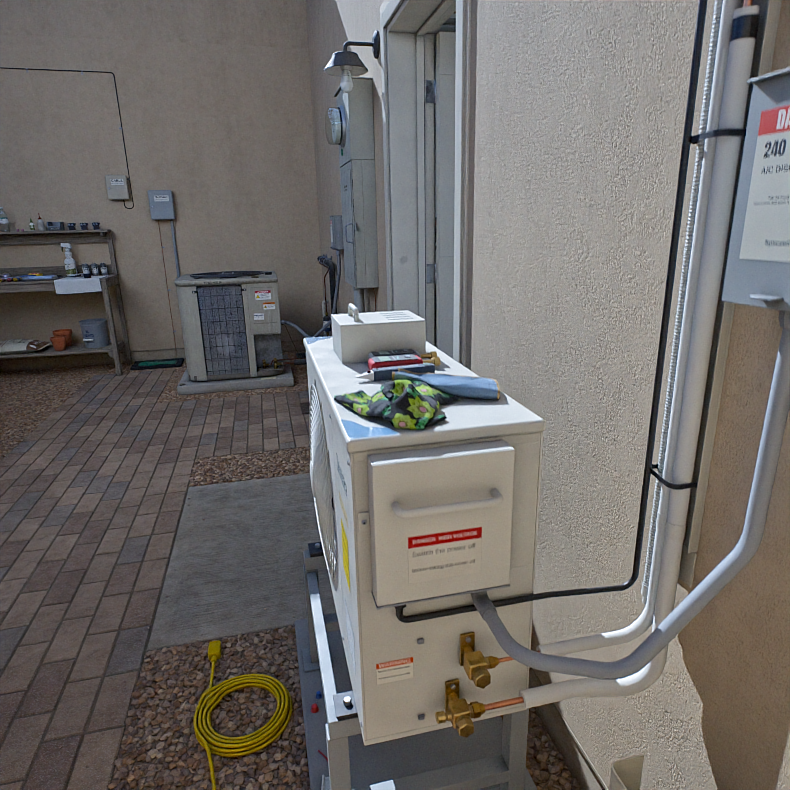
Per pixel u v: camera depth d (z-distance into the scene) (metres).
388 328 1.195
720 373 0.773
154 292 5.425
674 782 0.959
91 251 5.205
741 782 0.811
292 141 5.333
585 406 1.128
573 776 1.331
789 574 0.704
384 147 2.539
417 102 2.457
